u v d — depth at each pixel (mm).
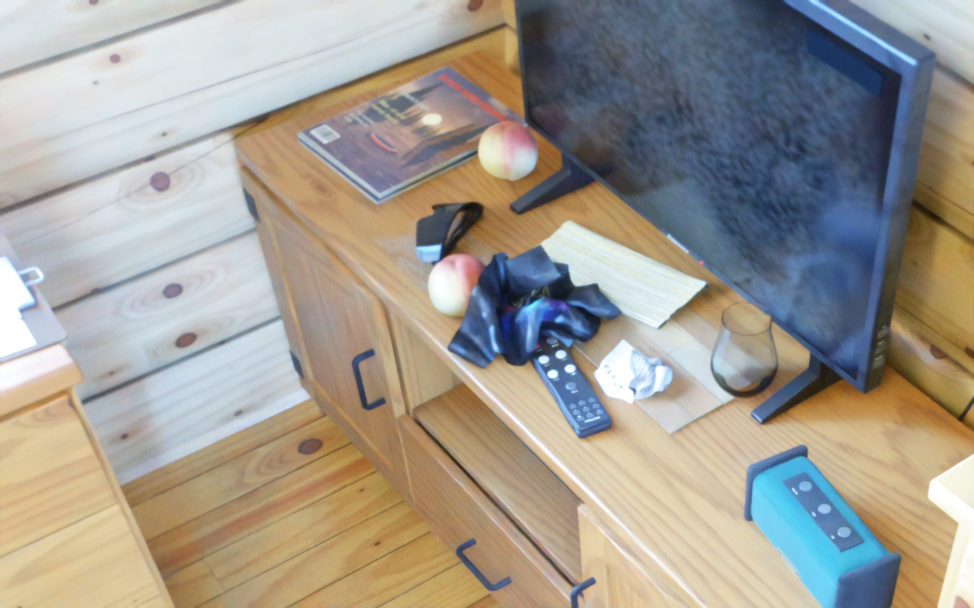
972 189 1594
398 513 2358
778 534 1541
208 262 2232
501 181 2026
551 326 1774
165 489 2388
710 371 1768
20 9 1811
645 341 1804
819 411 1729
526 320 1752
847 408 1732
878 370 1640
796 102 1493
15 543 1568
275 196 2052
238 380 2401
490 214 1977
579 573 1876
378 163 2025
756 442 1694
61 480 1553
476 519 2011
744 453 1682
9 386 1453
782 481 1532
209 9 1990
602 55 1756
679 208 1784
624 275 1879
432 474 2075
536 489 1973
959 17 1486
